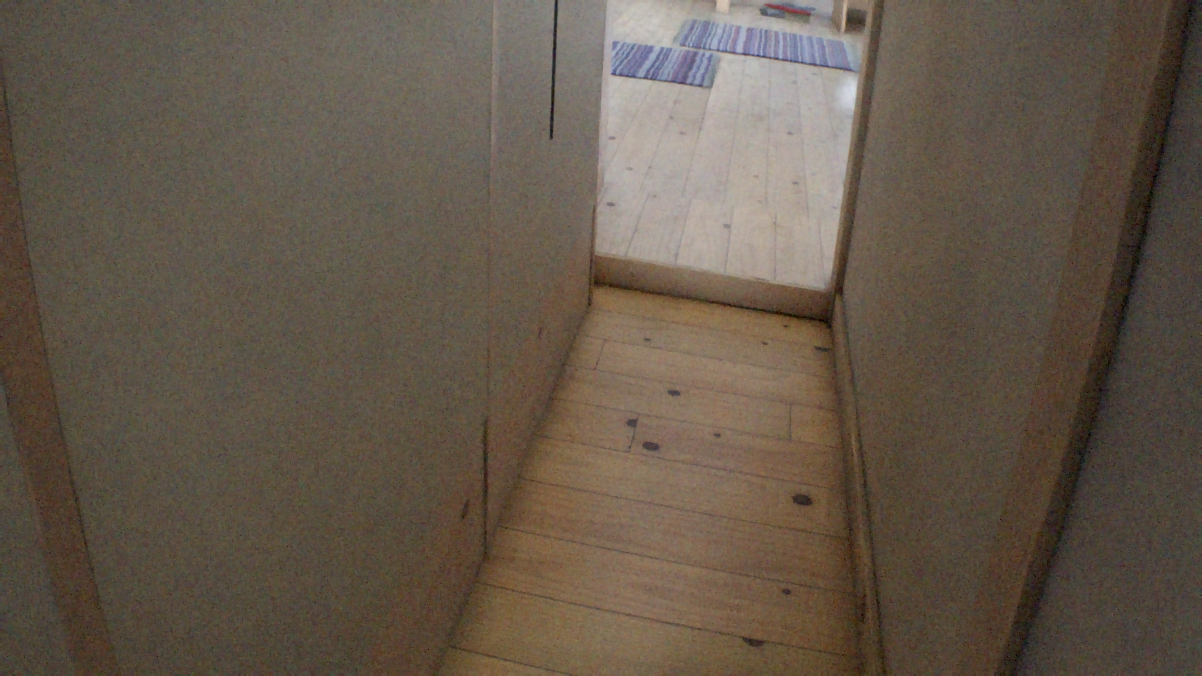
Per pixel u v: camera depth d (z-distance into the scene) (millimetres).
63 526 401
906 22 1433
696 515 1425
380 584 870
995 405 764
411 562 960
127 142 422
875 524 1265
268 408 607
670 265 2056
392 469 871
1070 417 547
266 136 560
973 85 949
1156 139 470
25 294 361
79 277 398
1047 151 684
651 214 2313
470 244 1046
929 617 896
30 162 354
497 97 1081
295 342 638
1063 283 585
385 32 726
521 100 1196
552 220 1492
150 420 470
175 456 498
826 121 3240
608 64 2325
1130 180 483
